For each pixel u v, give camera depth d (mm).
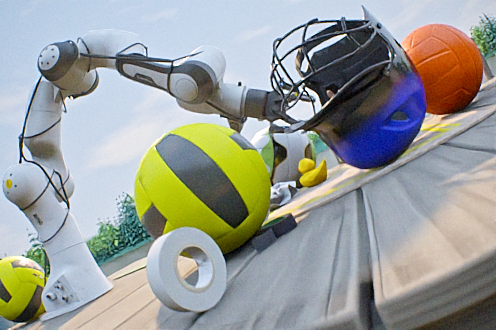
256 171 392
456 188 189
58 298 601
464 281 104
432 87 504
